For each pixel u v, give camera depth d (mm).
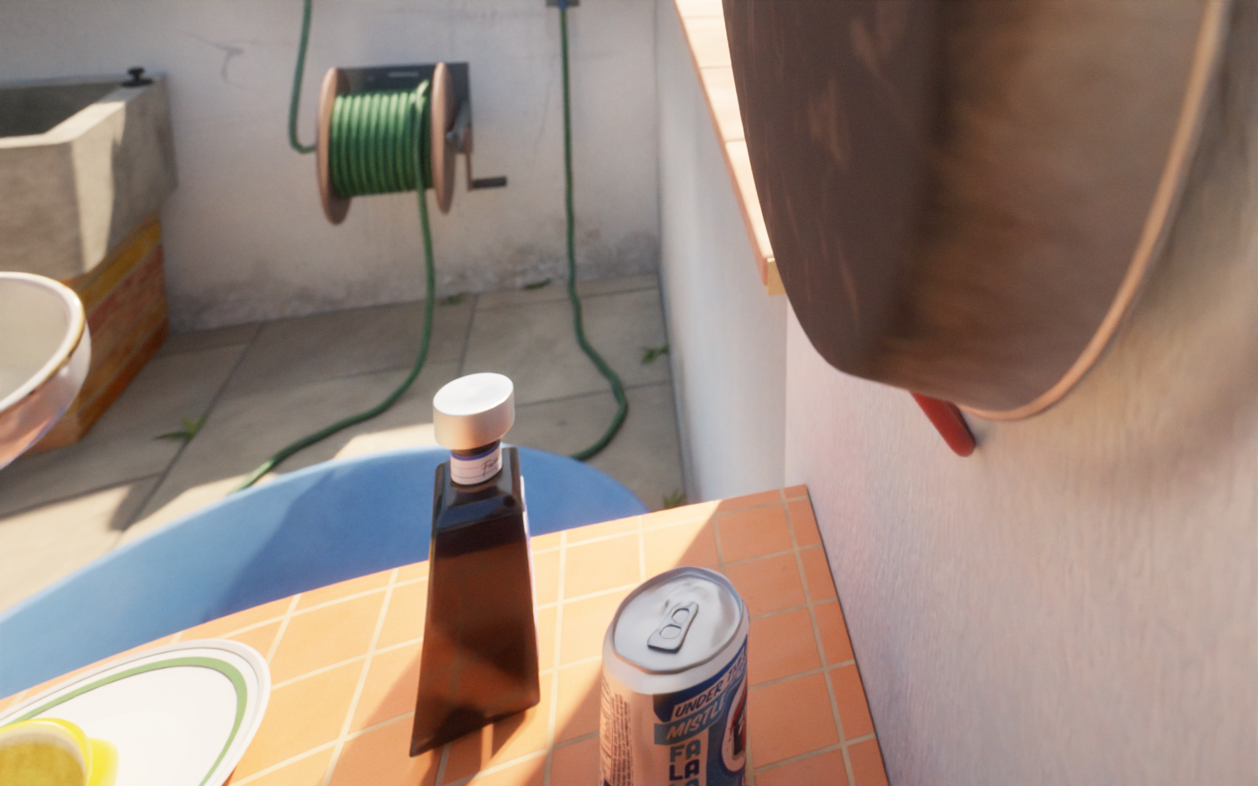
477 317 2647
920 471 510
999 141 201
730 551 735
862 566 635
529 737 604
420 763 595
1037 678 377
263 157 2539
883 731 596
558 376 2414
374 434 2202
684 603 549
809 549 739
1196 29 184
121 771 605
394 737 608
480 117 2676
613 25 2731
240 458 2139
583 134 2768
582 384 2387
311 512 1734
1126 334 303
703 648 524
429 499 1783
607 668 517
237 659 642
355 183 2316
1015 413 298
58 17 2361
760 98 437
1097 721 332
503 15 2640
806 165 339
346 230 2633
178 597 1646
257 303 2607
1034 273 225
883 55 227
